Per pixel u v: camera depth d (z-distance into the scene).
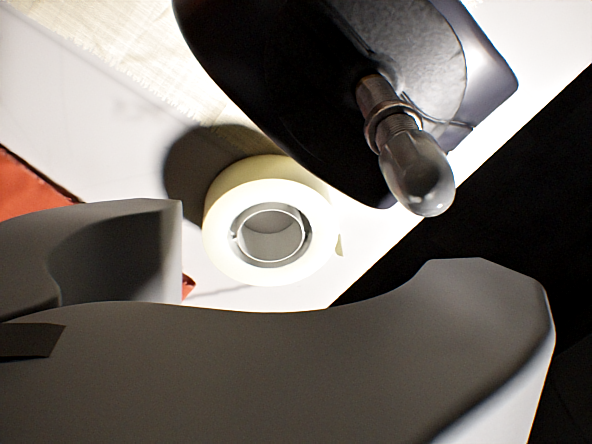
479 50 0.111
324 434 0.054
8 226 0.098
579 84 1.022
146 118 0.202
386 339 0.071
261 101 0.116
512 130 0.220
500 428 0.067
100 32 0.182
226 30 0.116
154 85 0.194
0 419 0.052
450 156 0.224
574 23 0.196
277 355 0.066
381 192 0.134
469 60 0.112
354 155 0.121
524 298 0.099
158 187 0.220
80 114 0.199
